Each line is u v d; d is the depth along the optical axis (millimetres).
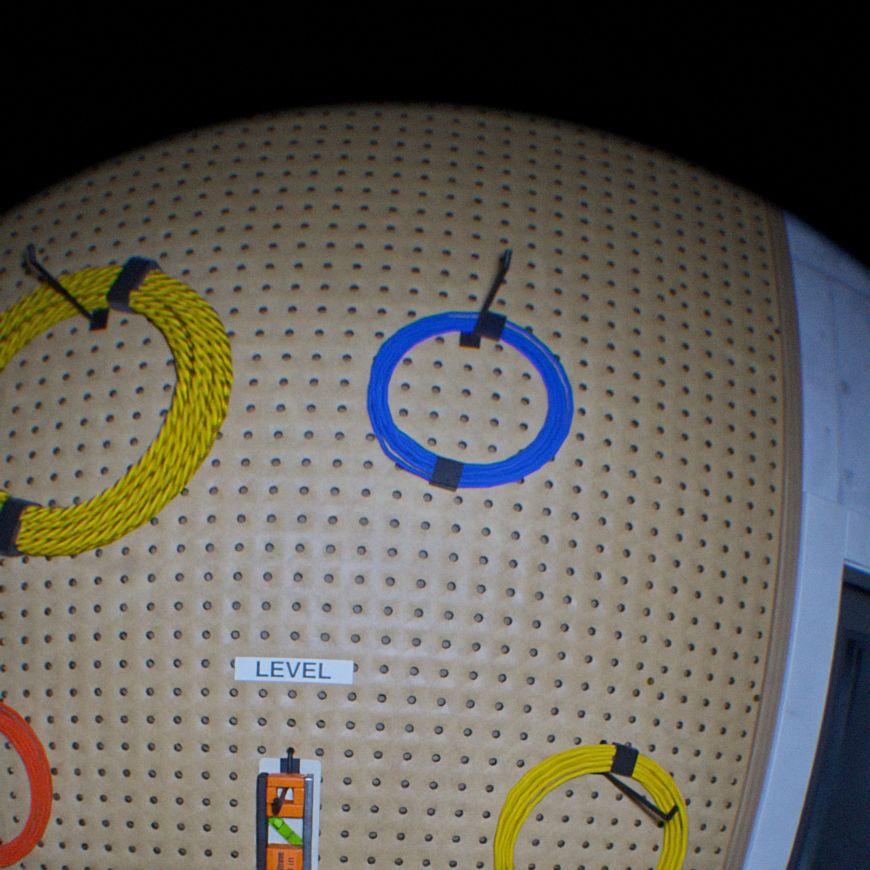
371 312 426
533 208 378
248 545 505
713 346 437
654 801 614
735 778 609
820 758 1882
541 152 343
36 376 419
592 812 615
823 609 555
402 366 450
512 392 462
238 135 321
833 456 500
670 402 464
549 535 514
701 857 641
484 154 347
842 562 534
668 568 527
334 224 384
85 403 438
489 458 486
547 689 567
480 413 470
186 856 609
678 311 423
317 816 601
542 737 584
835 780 1845
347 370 449
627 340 439
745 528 511
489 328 416
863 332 428
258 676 549
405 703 566
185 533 497
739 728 589
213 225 373
